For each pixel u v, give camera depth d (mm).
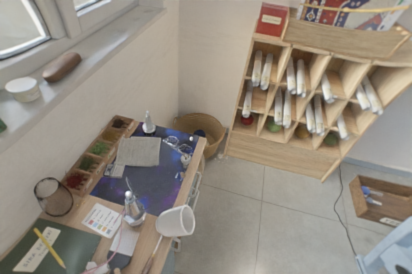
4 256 603
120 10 1072
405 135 1591
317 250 1370
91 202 720
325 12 1078
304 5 1086
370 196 1664
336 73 1399
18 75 659
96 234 640
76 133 772
